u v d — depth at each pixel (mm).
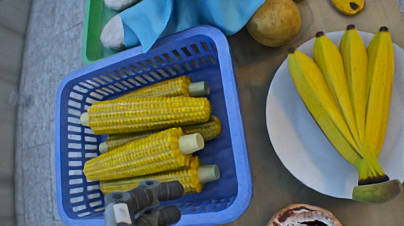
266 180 349
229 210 275
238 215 271
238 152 285
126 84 466
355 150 267
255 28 334
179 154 315
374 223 288
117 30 467
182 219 291
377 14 337
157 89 381
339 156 314
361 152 262
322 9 368
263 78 380
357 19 346
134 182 369
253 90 381
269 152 355
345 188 293
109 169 351
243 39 404
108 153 362
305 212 292
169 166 323
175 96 368
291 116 343
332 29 357
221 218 276
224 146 375
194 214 288
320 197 319
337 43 332
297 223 292
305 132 336
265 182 349
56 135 389
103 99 468
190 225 287
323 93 297
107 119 358
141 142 337
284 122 341
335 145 293
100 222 329
